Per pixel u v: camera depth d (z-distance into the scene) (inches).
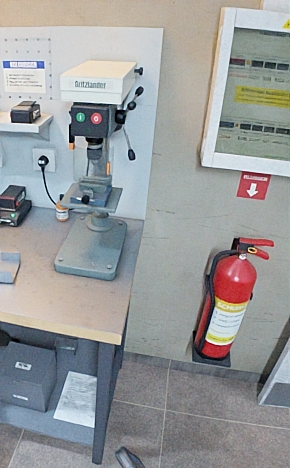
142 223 52.71
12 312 37.75
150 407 63.26
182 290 59.72
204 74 41.81
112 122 36.40
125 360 72.25
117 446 57.15
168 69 42.63
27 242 48.76
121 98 33.51
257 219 49.71
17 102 48.97
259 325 59.45
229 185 48.28
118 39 41.46
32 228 51.74
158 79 42.75
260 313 58.08
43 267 44.18
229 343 55.58
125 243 48.42
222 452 55.26
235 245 52.57
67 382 60.67
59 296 39.82
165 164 49.18
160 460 54.82
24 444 57.50
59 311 37.88
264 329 59.62
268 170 41.52
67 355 65.59
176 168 49.06
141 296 62.68
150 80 43.06
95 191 40.35
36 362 54.98
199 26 39.12
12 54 45.57
